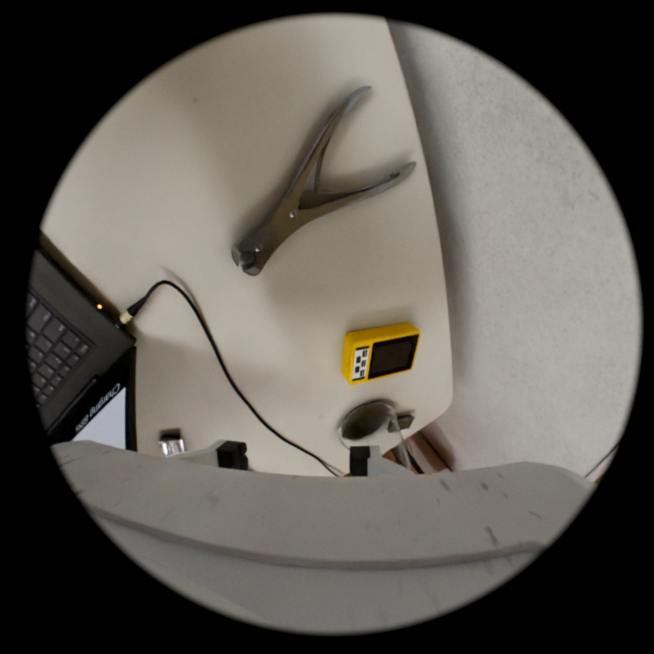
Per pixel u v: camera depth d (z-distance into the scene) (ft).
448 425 2.653
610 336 0.616
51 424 0.724
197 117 0.581
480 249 1.031
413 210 0.971
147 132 0.547
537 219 0.698
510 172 0.693
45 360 0.632
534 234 0.740
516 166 0.660
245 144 0.668
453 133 0.797
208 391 1.000
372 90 0.704
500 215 0.834
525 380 1.146
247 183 0.724
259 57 0.554
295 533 0.168
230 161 0.676
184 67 0.499
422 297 1.194
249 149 0.679
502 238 0.885
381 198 0.903
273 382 1.099
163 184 0.632
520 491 0.187
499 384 1.391
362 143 0.784
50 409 0.702
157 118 0.540
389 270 1.058
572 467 1.005
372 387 1.349
